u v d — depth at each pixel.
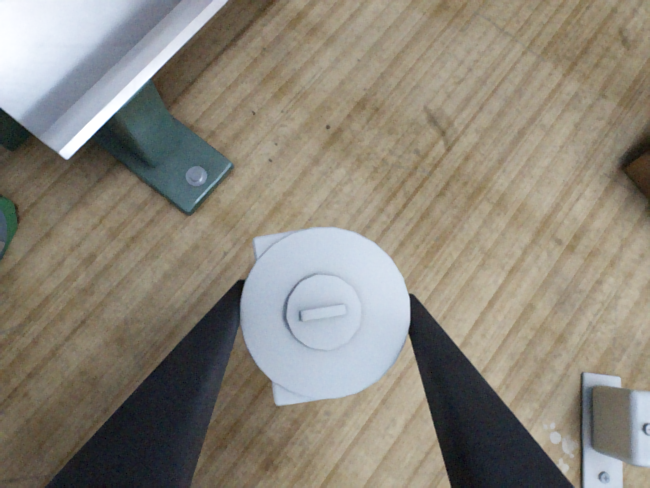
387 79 0.305
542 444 0.263
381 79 0.304
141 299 0.265
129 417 0.099
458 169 0.295
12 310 0.259
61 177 0.276
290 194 0.284
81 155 0.280
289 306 0.148
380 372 0.148
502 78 0.310
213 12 0.187
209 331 0.135
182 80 0.295
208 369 0.118
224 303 0.152
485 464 0.096
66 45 0.196
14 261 0.265
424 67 0.308
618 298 0.284
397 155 0.294
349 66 0.305
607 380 0.270
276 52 0.303
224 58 0.300
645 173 0.289
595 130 0.307
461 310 0.276
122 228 0.273
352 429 0.258
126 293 0.265
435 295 0.277
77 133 0.171
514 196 0.293
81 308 0.262
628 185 0.300
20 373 0.253
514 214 0.291
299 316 0.147
